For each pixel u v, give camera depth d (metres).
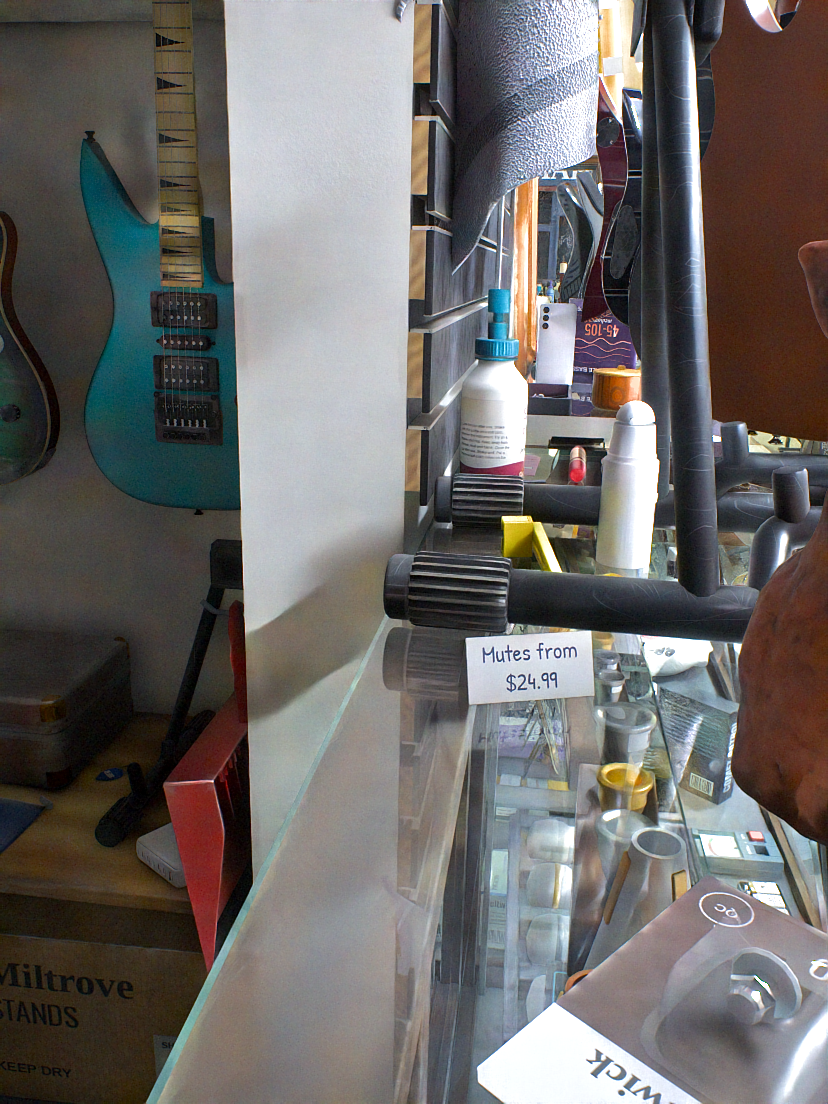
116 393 1.289
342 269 0.726
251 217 0.724
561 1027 0.241
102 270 1.380
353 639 0.814
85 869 1.168
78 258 1.380
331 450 0.768
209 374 1.260
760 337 0.859
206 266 1.227
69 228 1.370
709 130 1.007
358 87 0.688
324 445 0.768
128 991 1.261
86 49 1.296
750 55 0.845
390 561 0.501
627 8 1.790
